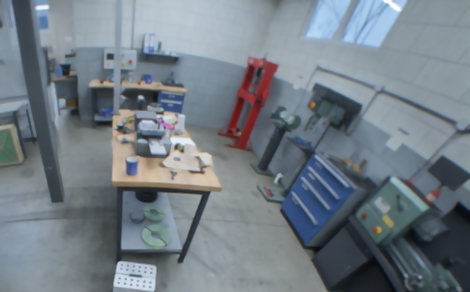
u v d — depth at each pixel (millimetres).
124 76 3093
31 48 1039
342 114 1568
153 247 1810
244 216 2436
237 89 3434
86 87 3440
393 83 1047
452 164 708
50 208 2295
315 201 1921
